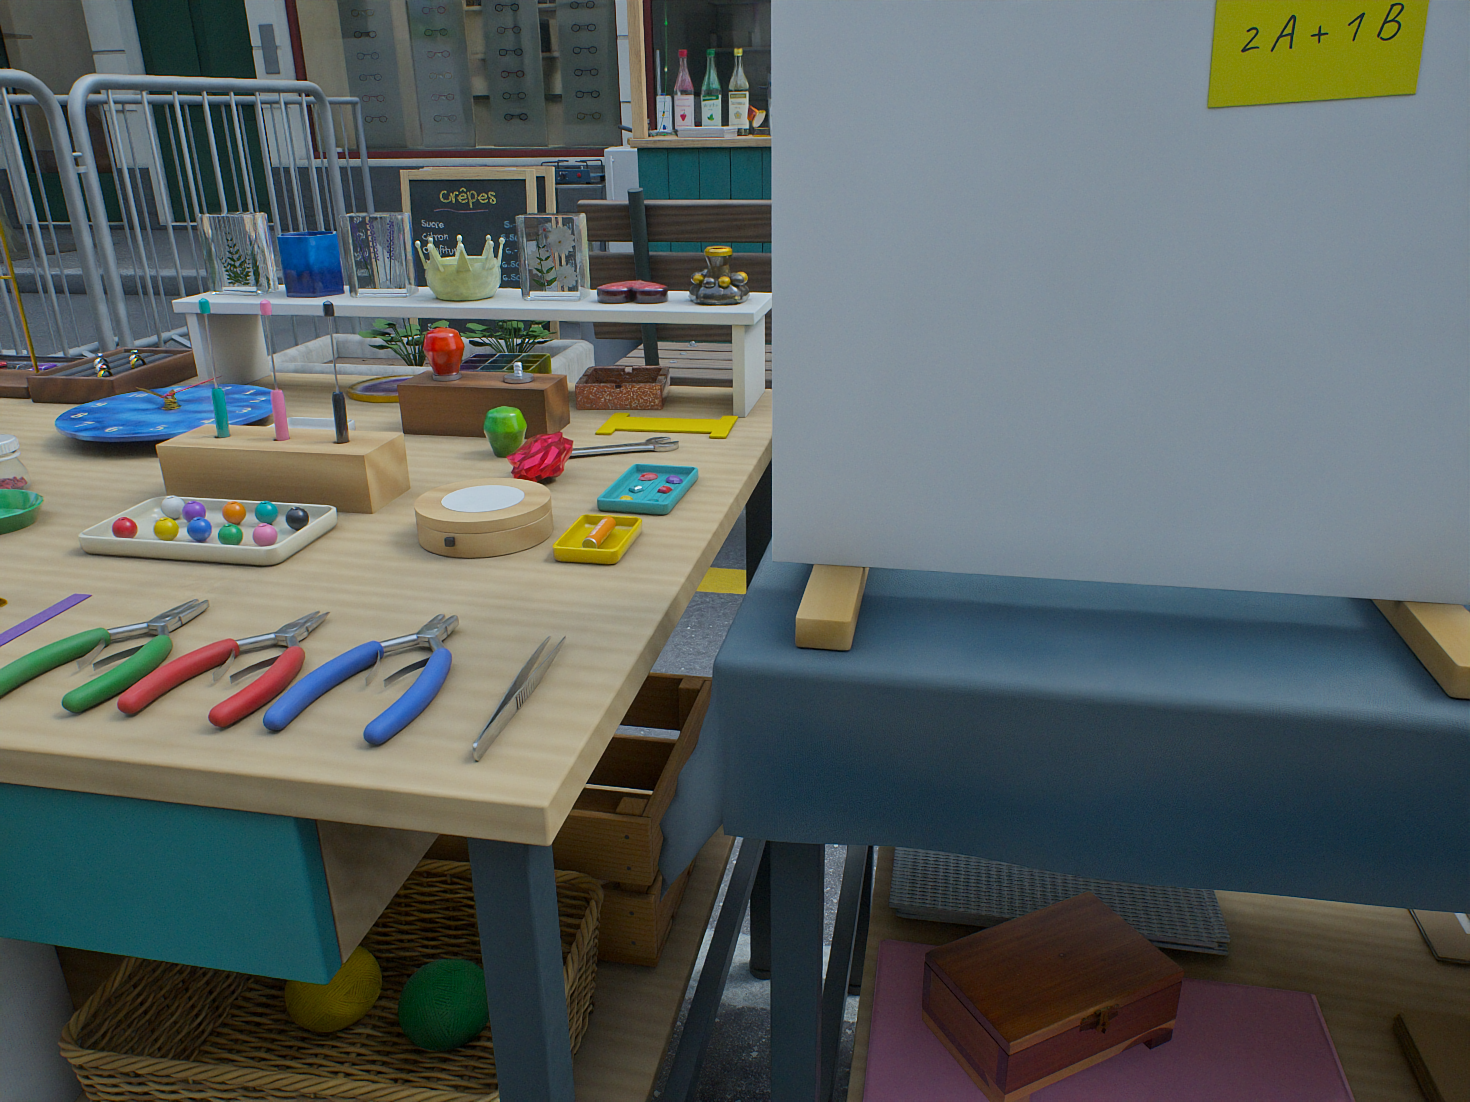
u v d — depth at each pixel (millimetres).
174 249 3098
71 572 714
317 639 618
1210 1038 938
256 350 1222
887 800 594
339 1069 916
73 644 595
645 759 1251
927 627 618
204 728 530
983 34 536
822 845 662
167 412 1009
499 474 894
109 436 939
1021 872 1118
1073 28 527
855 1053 933
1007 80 541
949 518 630
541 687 562
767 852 1313
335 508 782
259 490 822
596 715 535
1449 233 528
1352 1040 938
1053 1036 860
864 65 551
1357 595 600
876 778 590
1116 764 557
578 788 507
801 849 650
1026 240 566
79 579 703
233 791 499
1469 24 496
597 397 1077
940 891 1093
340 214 3899
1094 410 591
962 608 641
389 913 997
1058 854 578
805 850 649
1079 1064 888
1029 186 557
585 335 4215
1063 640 600
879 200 573
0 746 519
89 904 555
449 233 4181
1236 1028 948
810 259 592
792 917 670
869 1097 887
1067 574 628
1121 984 895
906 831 600
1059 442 601
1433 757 524
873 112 558
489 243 1068
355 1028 958
